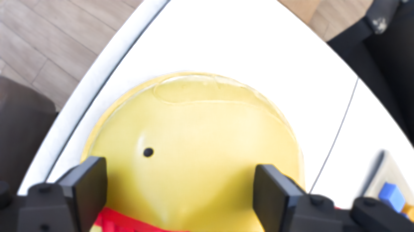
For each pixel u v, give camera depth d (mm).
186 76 157
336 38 499
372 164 319
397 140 339
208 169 109
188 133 117
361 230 62
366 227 59
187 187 101
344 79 312
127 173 108
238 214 108
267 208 94
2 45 836
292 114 287
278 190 85
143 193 101
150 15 290
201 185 104
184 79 151
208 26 270
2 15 836
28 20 872
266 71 282
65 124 259
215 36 271
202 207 98
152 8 291
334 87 306
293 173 141
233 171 114
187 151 111
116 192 107
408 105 632
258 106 147
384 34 549
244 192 113
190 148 112
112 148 122
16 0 856
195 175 106
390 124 335
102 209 103
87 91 268
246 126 130
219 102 135
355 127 312
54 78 895
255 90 167
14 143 486
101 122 167
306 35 301
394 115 676
